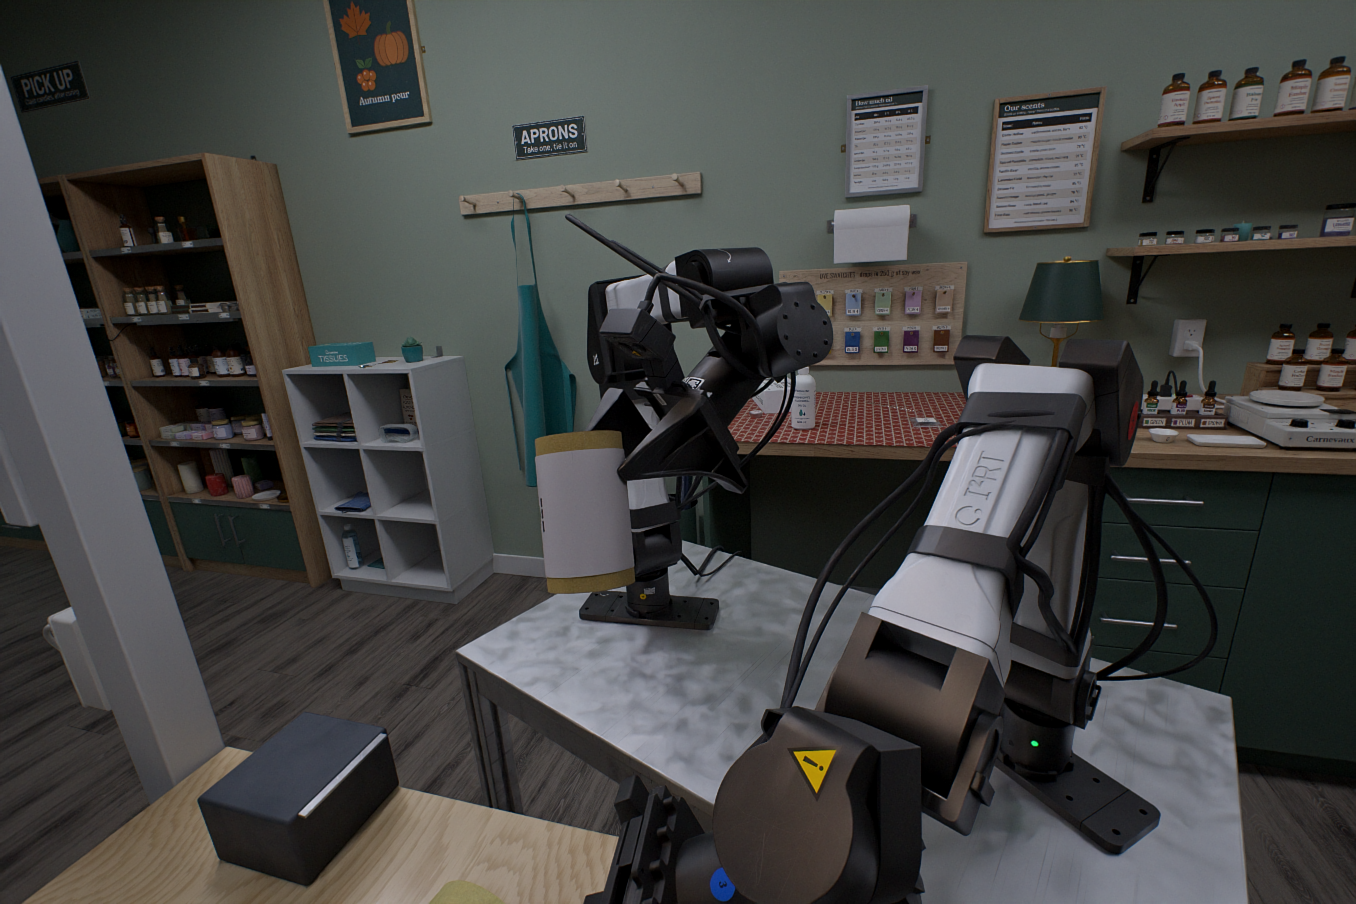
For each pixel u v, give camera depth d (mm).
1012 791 568
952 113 1910
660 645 820
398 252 2611
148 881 552
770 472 2434
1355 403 1614
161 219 2685
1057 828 529
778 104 2039
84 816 1685
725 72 2055
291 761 585
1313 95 1662
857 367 2220
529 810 1635
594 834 577
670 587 968
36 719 2092
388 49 2347
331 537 2801
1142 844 510
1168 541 1484
